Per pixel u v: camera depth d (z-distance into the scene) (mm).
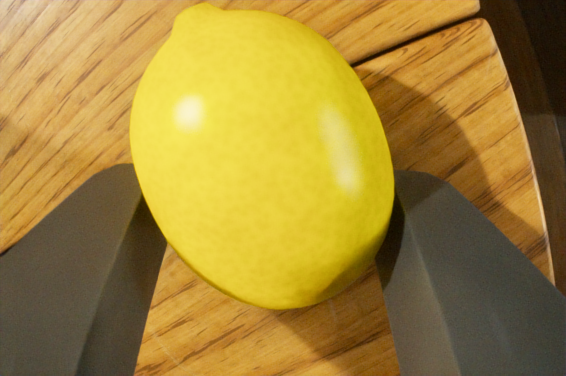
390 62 111
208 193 67
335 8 107
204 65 65
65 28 109
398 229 90
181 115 65
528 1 743
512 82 806
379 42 110
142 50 112
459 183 121
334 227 72
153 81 70
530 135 842
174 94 66
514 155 118
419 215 86
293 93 66
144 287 89
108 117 118
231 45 66
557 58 779
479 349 58
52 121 119
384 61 111
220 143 65
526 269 73
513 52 784
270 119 65
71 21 109
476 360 56
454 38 108
